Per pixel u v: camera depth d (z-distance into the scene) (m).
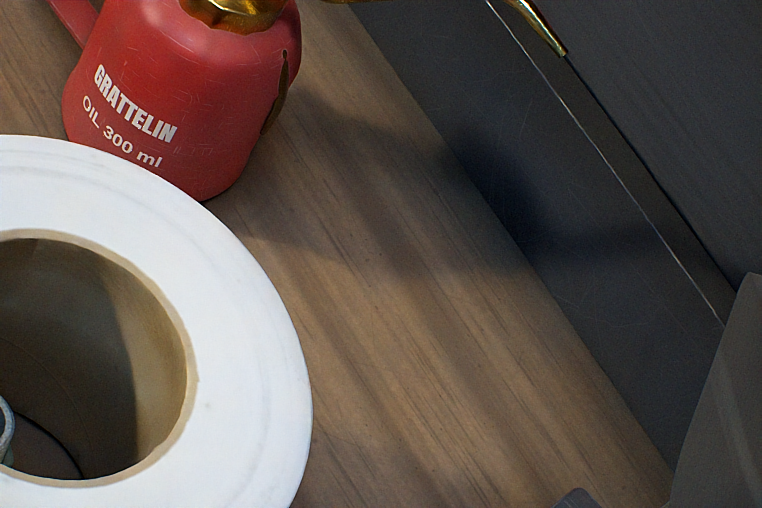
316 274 0.613
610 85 0.643
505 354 0.631
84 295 0.459
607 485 0.614
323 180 0.643
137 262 0.445
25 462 0.512
